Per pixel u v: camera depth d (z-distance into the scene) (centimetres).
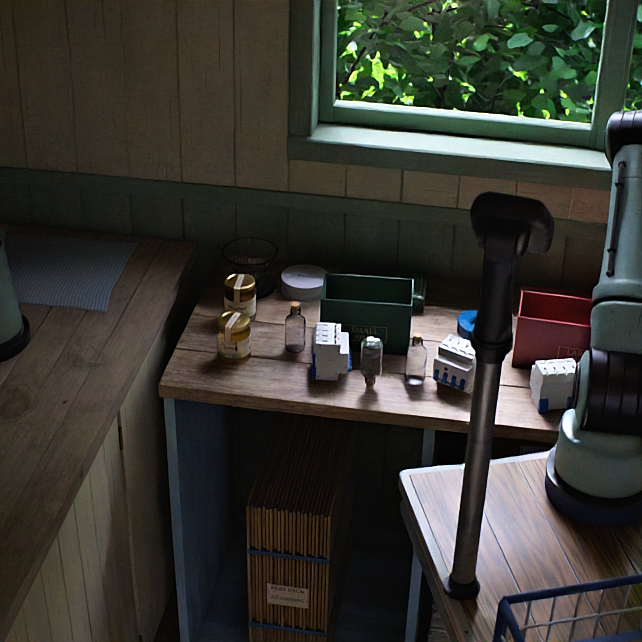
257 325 246.3
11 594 177.2
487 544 176.1
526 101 367.5
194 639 274.5
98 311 243.4
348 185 256.5
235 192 260.9
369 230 261.3
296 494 252.6
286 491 253.6
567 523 180.2
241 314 233.9
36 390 220.5
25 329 234.1
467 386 225.8
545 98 332.2
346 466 267.4
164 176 262.3
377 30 341.7
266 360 235.9
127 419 235.1
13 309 227.8
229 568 298.8
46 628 197.5
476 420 151.6
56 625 202.7
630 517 179.7
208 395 227.7
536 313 239.9
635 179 184.2
